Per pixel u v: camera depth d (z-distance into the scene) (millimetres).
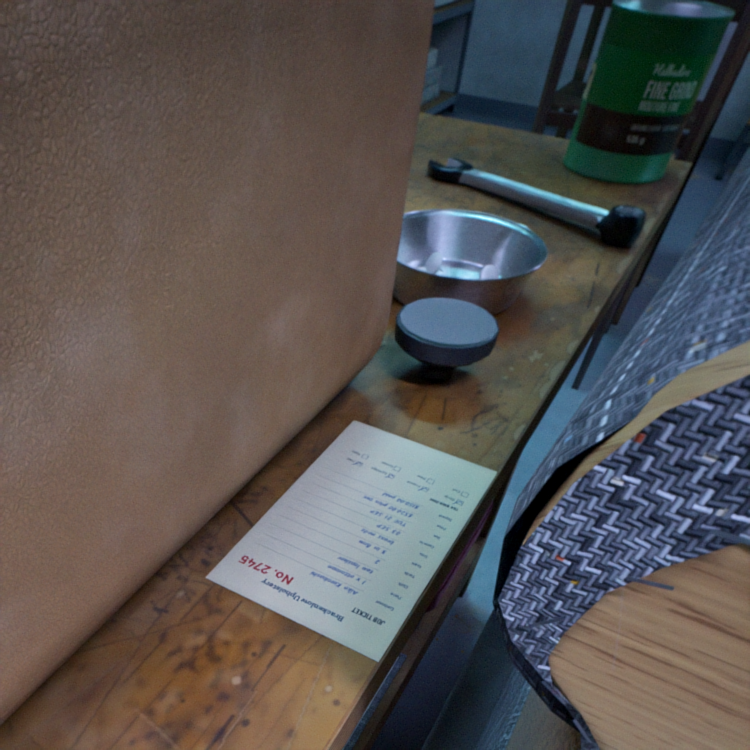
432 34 3838
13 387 160
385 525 336
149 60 152
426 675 1299
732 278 110
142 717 259
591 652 126
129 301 182
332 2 202
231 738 254
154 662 276
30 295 152
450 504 348
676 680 119
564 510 104
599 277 540
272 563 316
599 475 96
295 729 258
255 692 268
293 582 308
